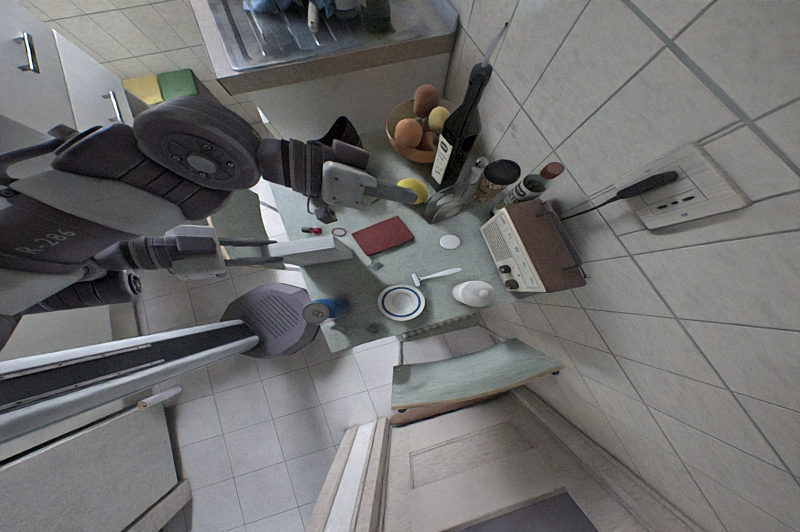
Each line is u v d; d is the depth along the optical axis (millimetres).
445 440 864
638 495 475
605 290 370
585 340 473
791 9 143
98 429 811
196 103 135
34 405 351
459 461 760
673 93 205
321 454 1016
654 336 325
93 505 731
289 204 500
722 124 187
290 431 1037
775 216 183
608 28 227
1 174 121
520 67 336
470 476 684
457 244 477
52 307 214
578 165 319
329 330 436
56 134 127
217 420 1045
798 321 195
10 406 333
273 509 966
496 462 707
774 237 188
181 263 251
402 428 1012
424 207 501
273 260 343
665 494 451
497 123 433
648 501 461
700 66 185
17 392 350
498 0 322
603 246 338
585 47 251
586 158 304
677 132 213
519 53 328
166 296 1180
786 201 175
